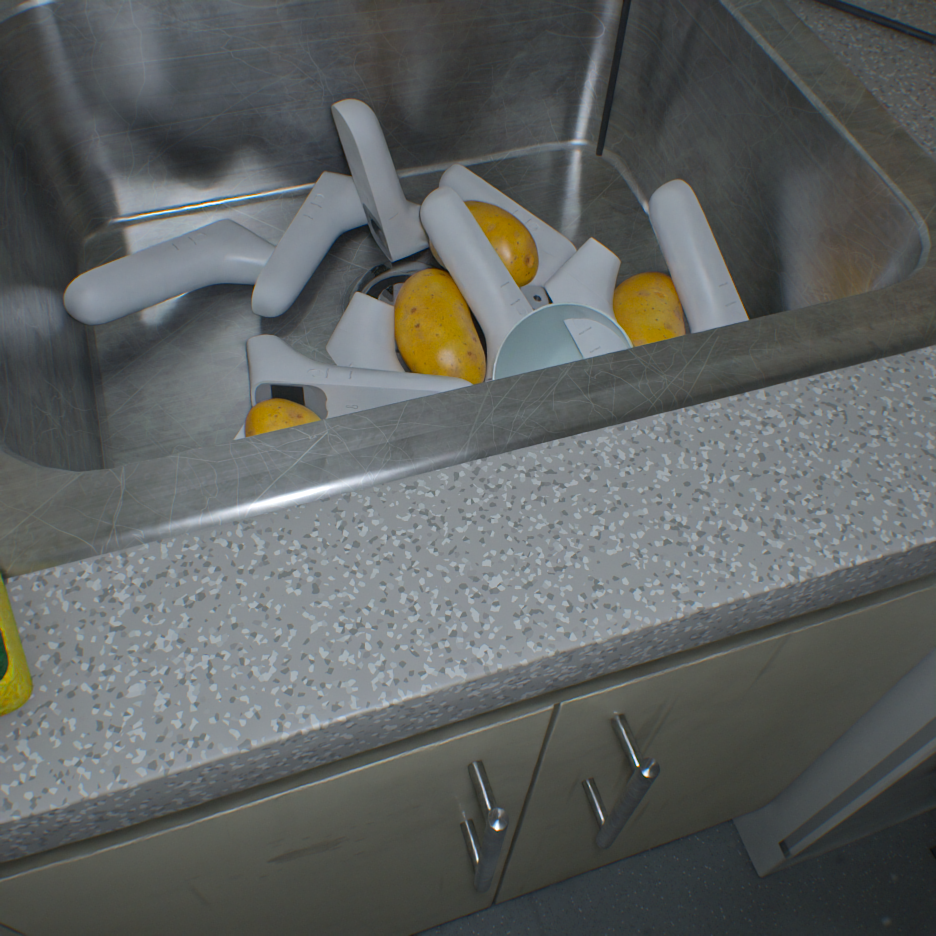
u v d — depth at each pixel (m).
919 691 0.752
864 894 1.148
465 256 0.610
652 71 0.707
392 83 0.701
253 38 0.643
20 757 0.313
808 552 0.371
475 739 0.524
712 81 0.638
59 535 0.358
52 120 0.632
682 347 0.429
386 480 0.382
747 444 0.401
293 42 0.654
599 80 0.748
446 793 0.591
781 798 1.034
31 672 0.331
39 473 0.376
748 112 0.607
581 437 0.400
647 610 0.353
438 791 0.582
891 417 0.413
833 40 0.589
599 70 0.742
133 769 0.313
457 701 0.348
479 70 0.717
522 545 0.367
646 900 1.138
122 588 0.351
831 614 0.552
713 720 0.664
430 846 0.689
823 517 0.381
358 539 0.366
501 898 0.971
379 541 0.366
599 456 0.394
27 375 0.474
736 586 0.361
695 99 0.661
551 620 0.349
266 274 0.637
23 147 0.610
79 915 0.549
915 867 1.168
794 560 0.369
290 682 0.332
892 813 1.036
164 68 0.639
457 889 0.854
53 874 0.477
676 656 0.522
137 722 0.322
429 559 0.362
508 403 0.406
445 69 0.707
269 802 0.494
